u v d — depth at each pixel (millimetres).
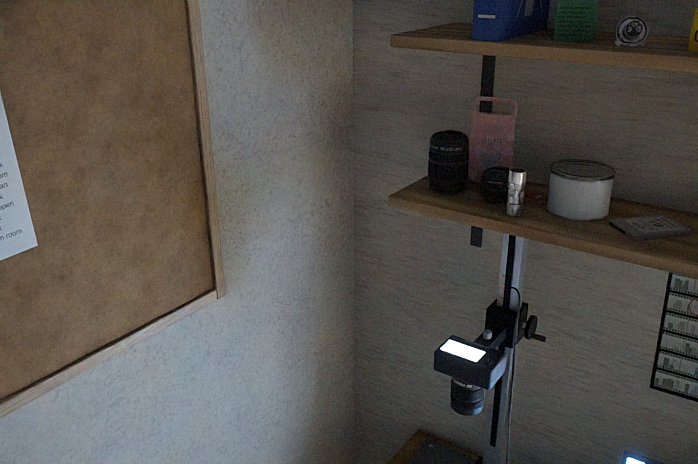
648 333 1236
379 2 1337
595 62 924
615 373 1301
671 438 1278
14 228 867
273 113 1251
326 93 1370
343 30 1370
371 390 1713
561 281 1304
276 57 1224
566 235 1035
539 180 1263
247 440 1412
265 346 1391
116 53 934
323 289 1522
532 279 1340
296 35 1255
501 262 1252
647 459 1222
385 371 1662
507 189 1150
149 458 1185
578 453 1411
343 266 1570
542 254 1309
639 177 1155
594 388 1339
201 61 1052
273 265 1353
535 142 1243
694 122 1077
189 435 1259
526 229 1068
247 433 1407
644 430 1305
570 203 1088
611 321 1271
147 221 1044
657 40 1003
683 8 1034
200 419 1274
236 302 1284
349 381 1716
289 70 1261
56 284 937
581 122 1182
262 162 1256
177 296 1133
